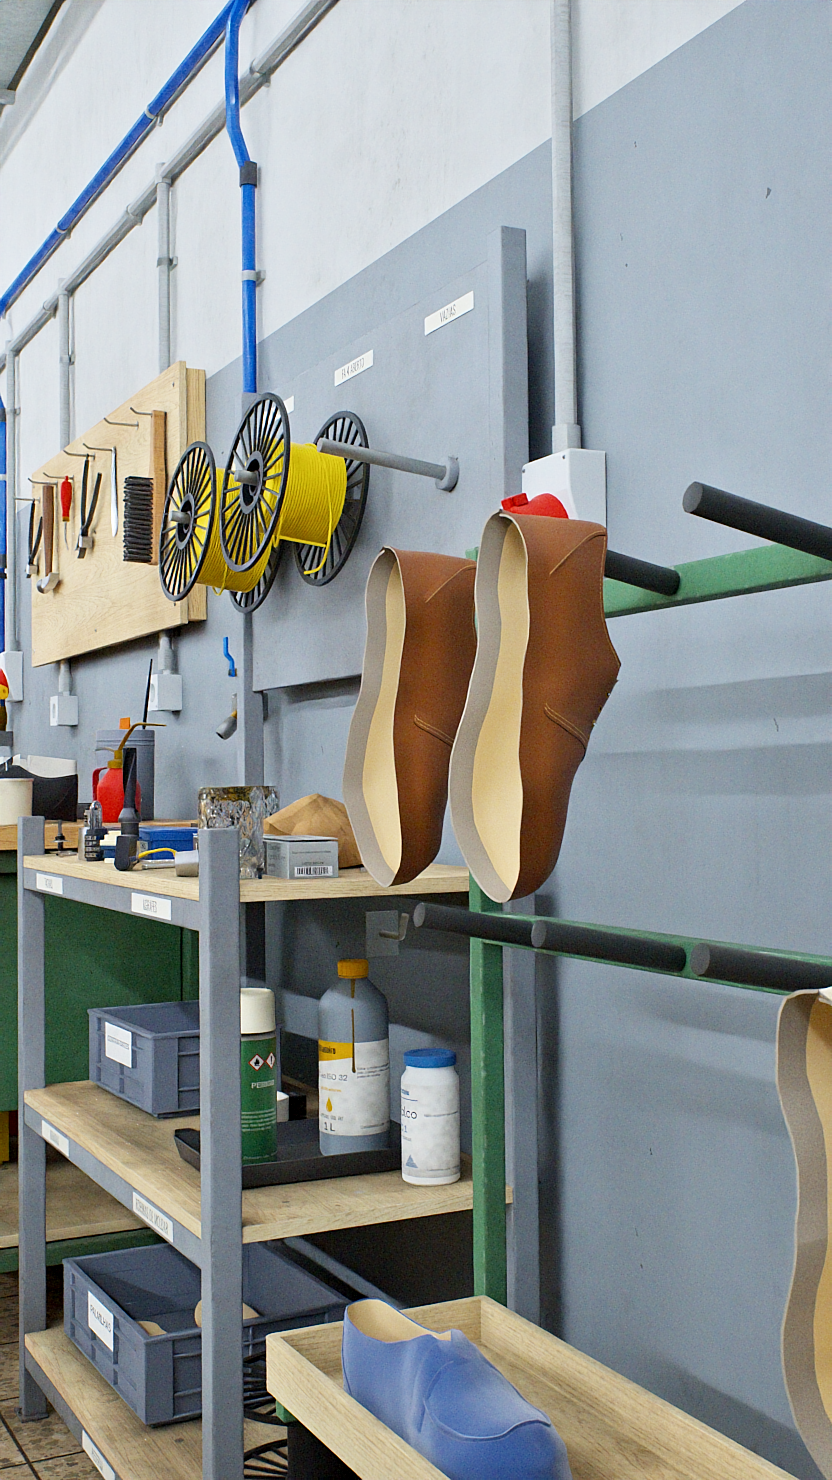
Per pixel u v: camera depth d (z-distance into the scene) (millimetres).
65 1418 2177
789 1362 852
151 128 3314
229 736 2680
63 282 3844
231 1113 1651
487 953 1537
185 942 2777
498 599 1223
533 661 1148
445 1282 2109
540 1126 1893
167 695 3103
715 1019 1591
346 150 2416
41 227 4186
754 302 1541
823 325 1453
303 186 2569
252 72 2696
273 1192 1793
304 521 2154
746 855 1549
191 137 2979
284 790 2631
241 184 2728
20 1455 2266
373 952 1729
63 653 3729
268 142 2710
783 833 1499
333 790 2449
